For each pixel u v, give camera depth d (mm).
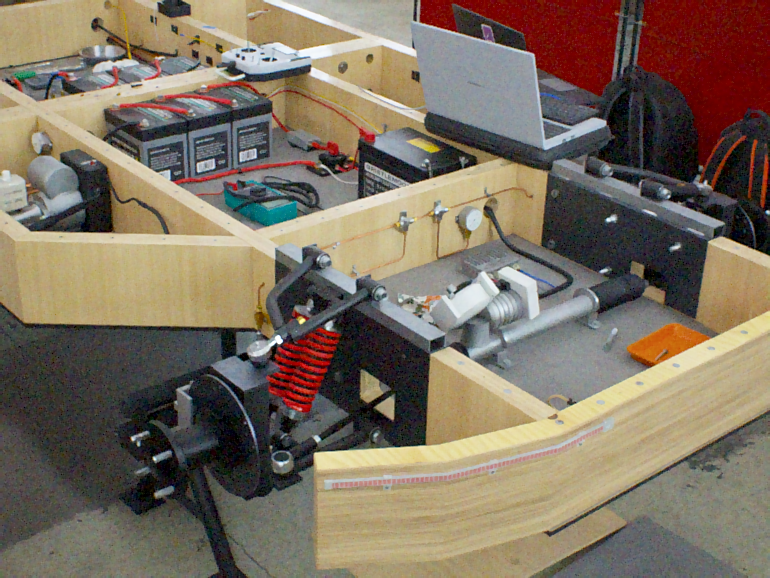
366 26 6721
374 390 2283
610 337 2486
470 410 2020
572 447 1901
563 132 2873
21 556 2728
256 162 3312
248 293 2469
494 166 2840
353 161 3166
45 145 3030
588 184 2730
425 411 2113
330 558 1839
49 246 2416
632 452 2026
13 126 3031
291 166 3298
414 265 2768
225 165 3247
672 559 2739
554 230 2833
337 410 3293
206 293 2468
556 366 2402
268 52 3437
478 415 2007
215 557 2641
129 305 2478
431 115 2998
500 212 2893
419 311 2580
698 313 2575
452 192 2759
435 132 3001
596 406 1934
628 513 2932
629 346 2437
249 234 2468
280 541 2800
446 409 2071
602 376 2374
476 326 2317
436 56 2863
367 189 3070
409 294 2655
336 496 1788
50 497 2920
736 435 3244
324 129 3438
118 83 3357
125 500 2905
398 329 2108
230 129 3228
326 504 1792
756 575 2746
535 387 2330
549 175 2796
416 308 2581
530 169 2845
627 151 4523
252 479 2060
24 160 3085
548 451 1860
